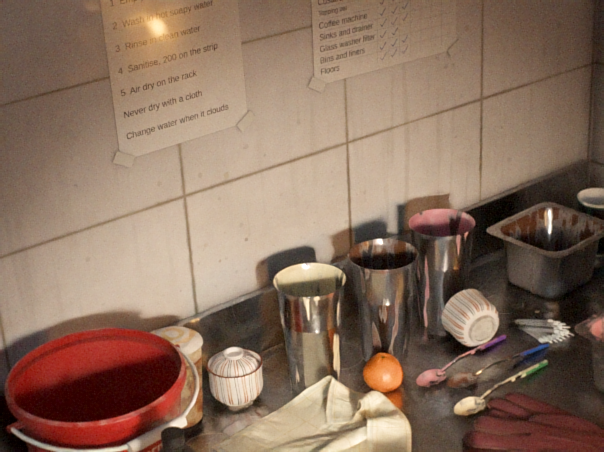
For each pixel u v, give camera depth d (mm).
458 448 1509
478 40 1865
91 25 1419
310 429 1566
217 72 1561
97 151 1484
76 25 1406
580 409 1575
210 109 1573
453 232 1805
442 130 1879
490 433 1509
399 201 1869
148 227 1573
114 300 1576
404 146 1836
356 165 1783
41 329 1516
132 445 1287
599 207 1954
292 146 1689
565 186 2113
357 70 1719
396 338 1683
